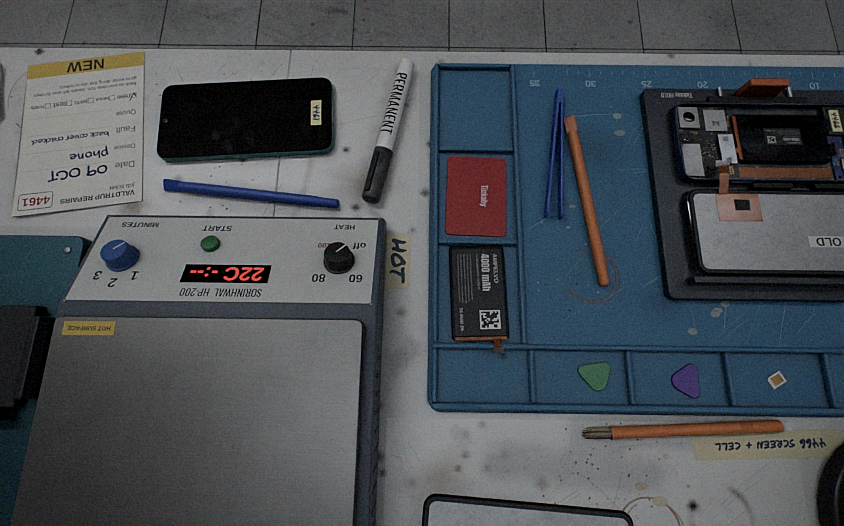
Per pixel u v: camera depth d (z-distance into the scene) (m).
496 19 1.328
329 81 0.373
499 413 0.315
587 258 0.340
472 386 0.316
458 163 0.358
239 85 0.372
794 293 0.326
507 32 1.316
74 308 0.288
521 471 0.305
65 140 0.367
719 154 0.349
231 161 0.364
